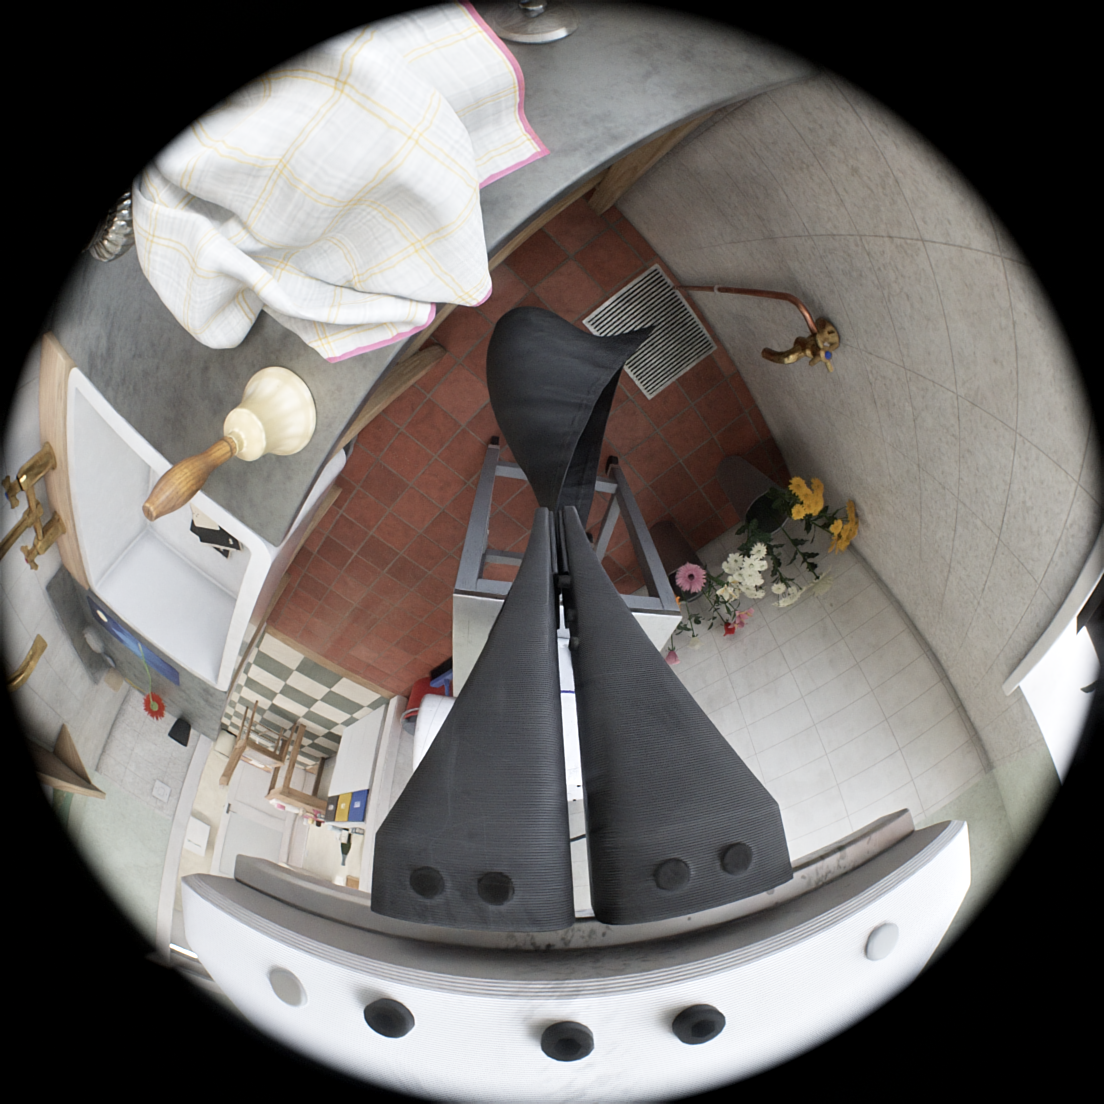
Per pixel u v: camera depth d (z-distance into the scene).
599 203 0.654
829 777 0.692
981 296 0.108
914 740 0.559
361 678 2.137
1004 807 0.228
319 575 1.554
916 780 0.493
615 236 0.790
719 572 1.402
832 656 0.887
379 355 0.232
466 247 0.160
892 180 0.103
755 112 0.152
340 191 0.098
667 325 0.963
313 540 1.422
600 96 0.110
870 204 0.155
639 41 0.067
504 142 0.135
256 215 0.096
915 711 0.598
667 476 1.317
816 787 0.702
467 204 0.134
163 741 0.920
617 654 0.058
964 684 0.464
